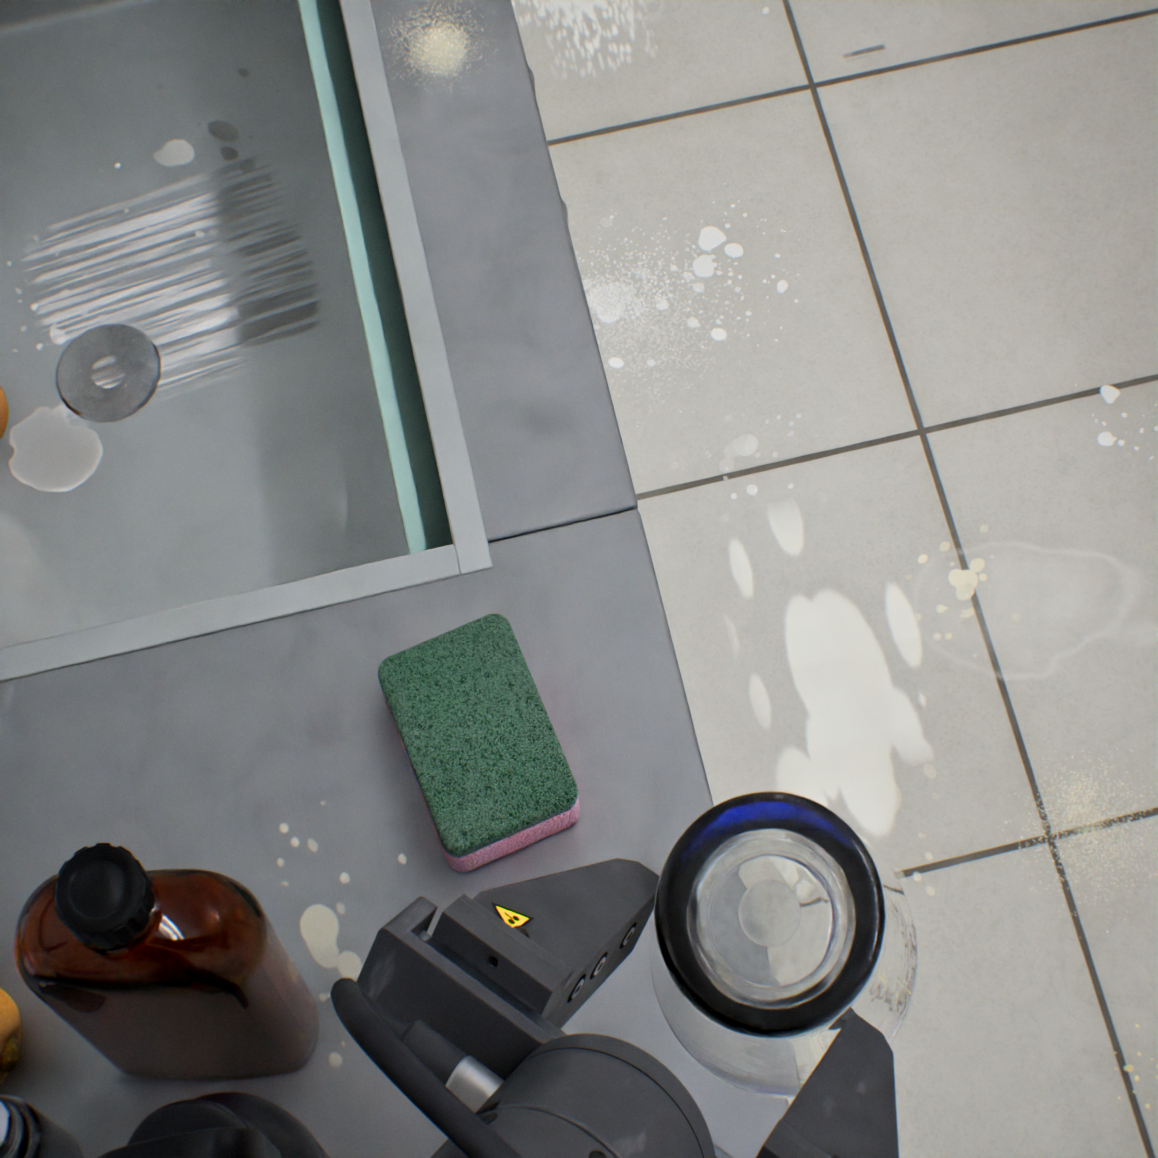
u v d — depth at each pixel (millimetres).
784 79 2152
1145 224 2073
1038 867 1817
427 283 1036
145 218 1323
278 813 931
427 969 503
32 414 1270
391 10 1105
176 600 1219
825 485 1968
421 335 1025
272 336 1287
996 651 1898
